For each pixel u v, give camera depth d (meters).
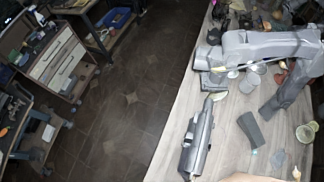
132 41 1.838
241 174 0.396
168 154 0.514
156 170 0.489
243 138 0.516
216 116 0.567
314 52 0.205
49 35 0.868
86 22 1.064
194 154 0.363
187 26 1.913
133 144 1.250
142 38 1.851
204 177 0.465
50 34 0.873
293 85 0.350
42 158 0.992
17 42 1.716
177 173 0.479
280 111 0.549
